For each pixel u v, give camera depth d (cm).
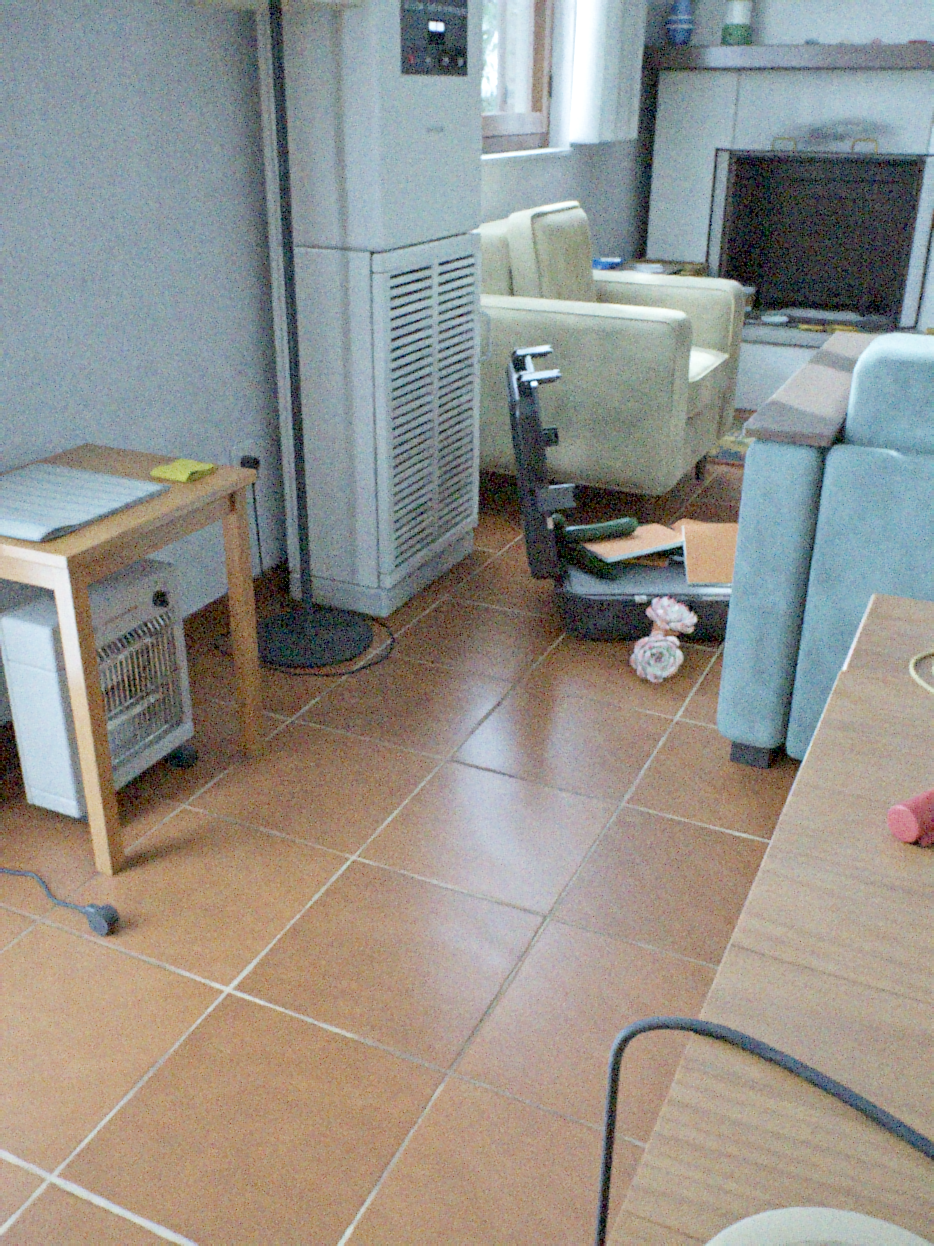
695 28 431.1
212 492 180.4
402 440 254.2
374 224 229.2
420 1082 141.4
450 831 189.4
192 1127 135.1
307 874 178.8
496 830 189.7
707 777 204.7
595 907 171.9
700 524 259.5
